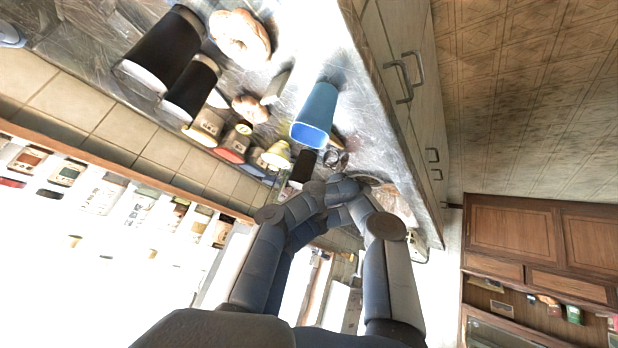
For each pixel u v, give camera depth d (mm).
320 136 344
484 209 1886
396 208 1075
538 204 1698
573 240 1506
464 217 1940
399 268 82
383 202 1132
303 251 1193
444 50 920
